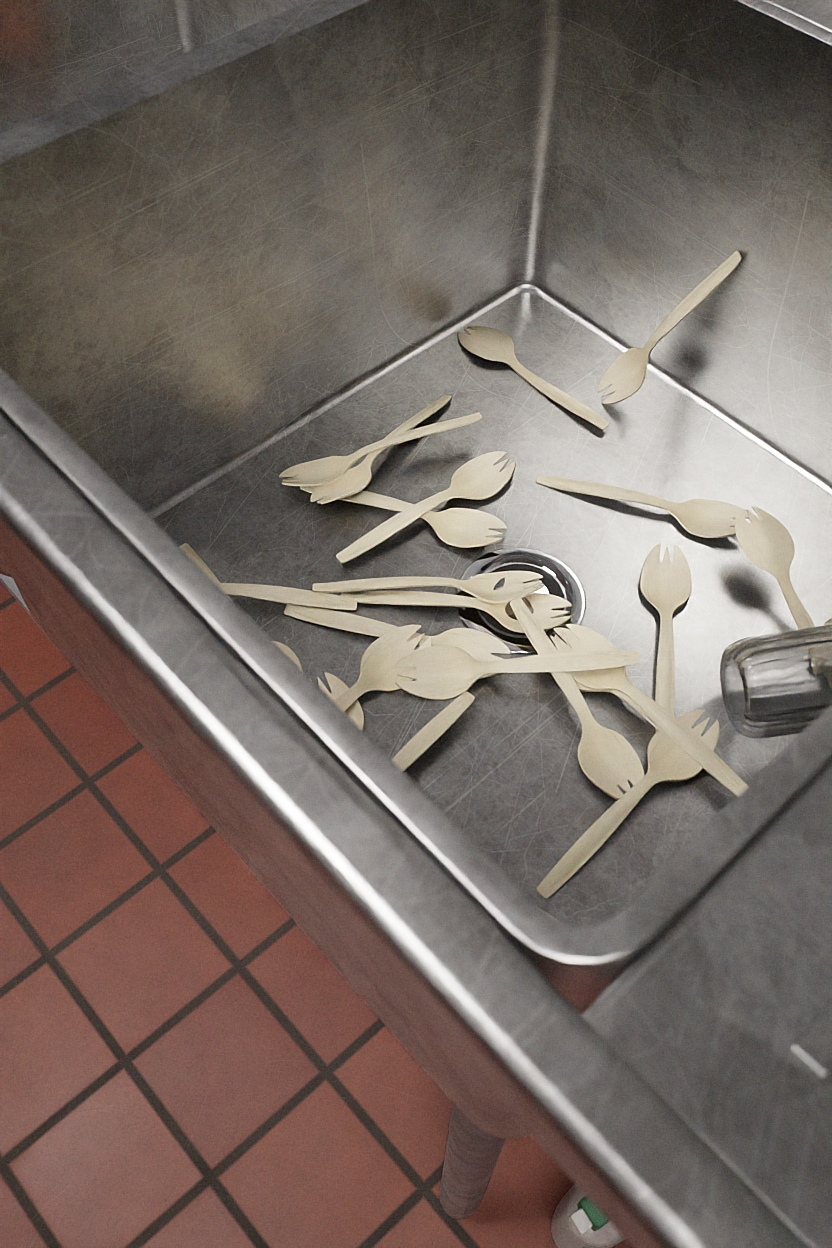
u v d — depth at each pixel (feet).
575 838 2.207
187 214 2.181
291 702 1.252
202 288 2.333
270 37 2.068
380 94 2.332
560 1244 3.433
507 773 2.288
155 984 3.988
